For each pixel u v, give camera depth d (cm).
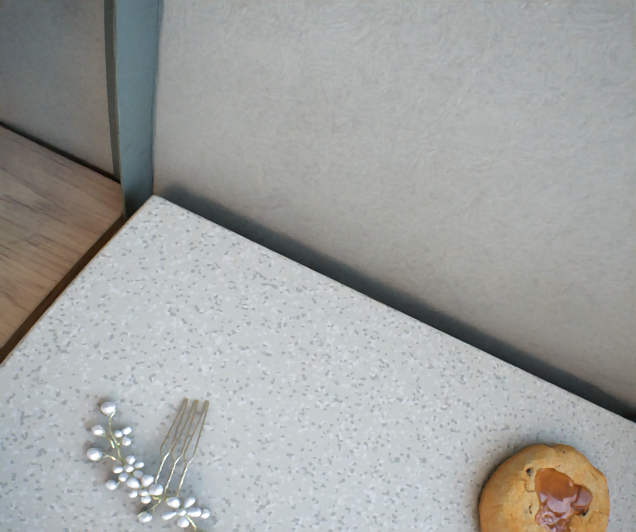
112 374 27.0
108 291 29.1
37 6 25.3
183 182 36.2
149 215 32.0
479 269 31.4
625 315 29.3
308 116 25.8
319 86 23.7
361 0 18.8
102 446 25.2
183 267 31.1
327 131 26.2
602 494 29.1
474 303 35.1
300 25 20.9
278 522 25.7
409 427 30.1
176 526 24.2
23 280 32.7
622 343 32.0
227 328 30.1
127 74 23.8
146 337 28.5
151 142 32.3
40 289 32.8
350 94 23.4
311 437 28.4
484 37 18.2
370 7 18.9
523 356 38.9
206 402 27.7
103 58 27.5
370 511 27.2
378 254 34.5
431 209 28.3
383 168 27.0
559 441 32.3
